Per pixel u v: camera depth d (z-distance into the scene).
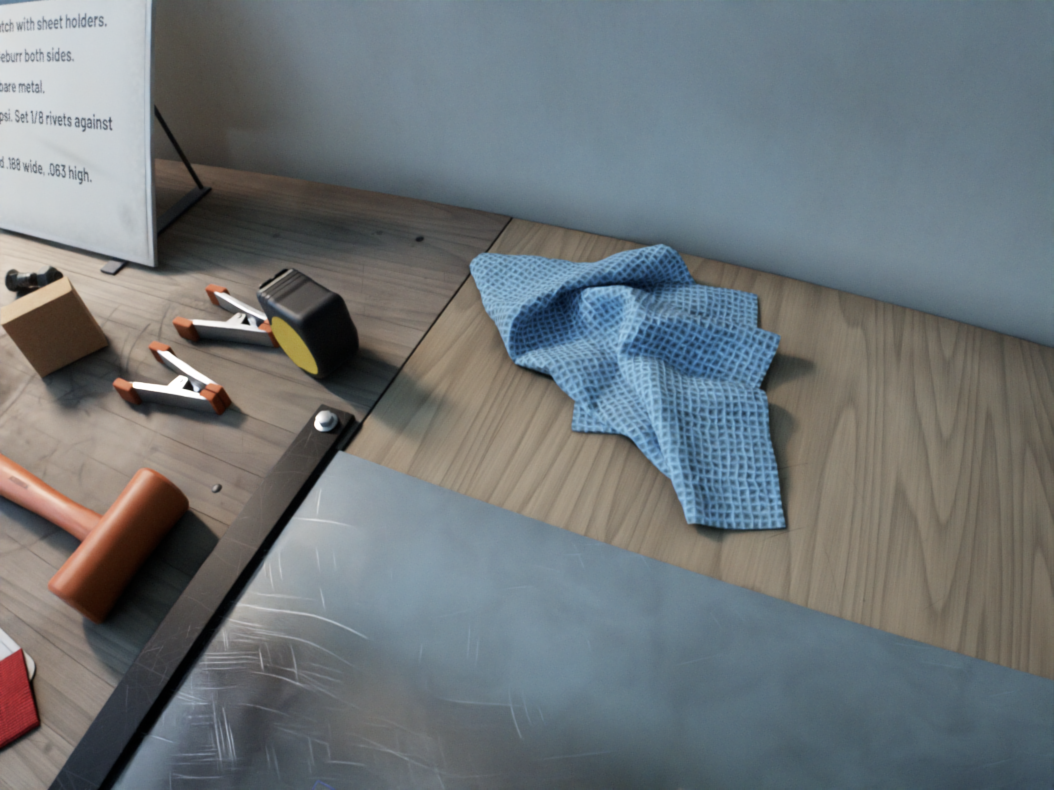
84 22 0.599
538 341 0.561
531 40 0.537
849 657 0.382
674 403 0.483
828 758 0.346
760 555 0.432
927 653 0.378
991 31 0.388
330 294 0.511
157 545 0.449
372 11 0.570
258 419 0.533
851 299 0.581
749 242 0.596
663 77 0.517
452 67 0.584
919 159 0.475
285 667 0.400
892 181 0.498
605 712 0.374
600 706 0.377
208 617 0.417
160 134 0.806
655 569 0.430
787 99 0.488
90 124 0.638
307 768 0.360
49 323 0.557
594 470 0.483
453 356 0.564
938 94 0.435
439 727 0.374
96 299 0.654
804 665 0.382
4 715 0.375
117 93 0.611
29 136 0.684
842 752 0.347
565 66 0.543
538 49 0.540
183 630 0.411
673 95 0.524
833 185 0.523
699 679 0.382
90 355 0.600
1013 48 0.389
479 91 0.593
